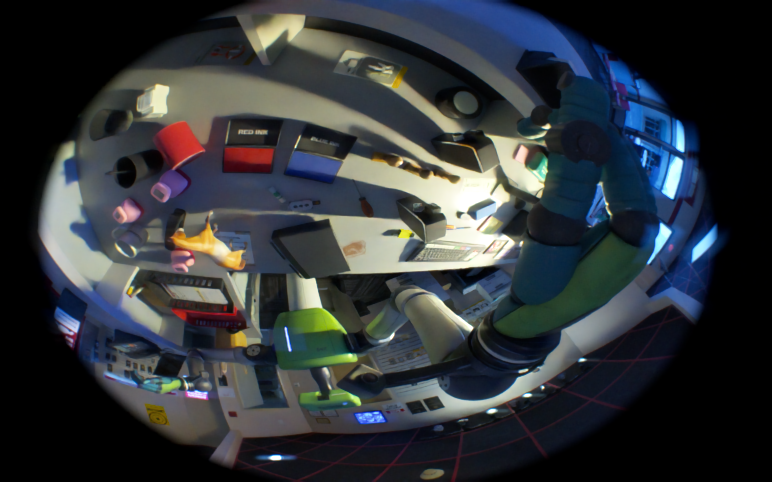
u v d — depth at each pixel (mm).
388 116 312
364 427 1120
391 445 552
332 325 600
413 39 56
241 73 130
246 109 207
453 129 370
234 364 1897
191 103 134
